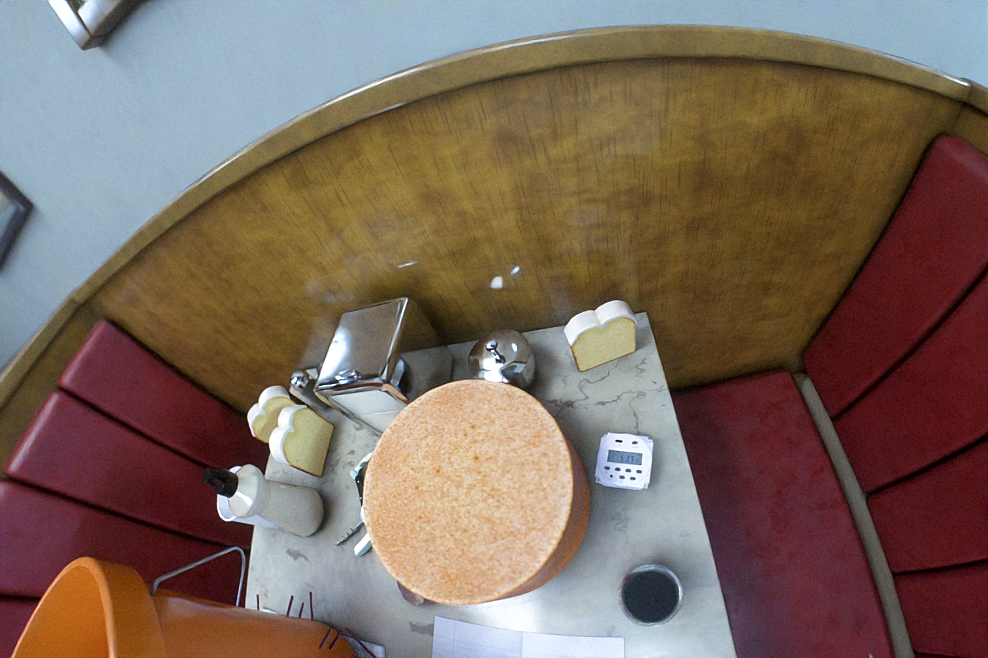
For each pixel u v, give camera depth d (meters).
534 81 0.247
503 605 0.276
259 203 0.254
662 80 0.262
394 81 0.208
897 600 0.437
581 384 0.444
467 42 0.220
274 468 0.366
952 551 0.293
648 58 0.237
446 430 0.307
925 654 0.277
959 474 0.310
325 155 0.246
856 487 0.626
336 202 0.287
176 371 0.404
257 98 0.186
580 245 0.401
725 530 0.540
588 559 0.307
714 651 0.235
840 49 0.225
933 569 0.328
